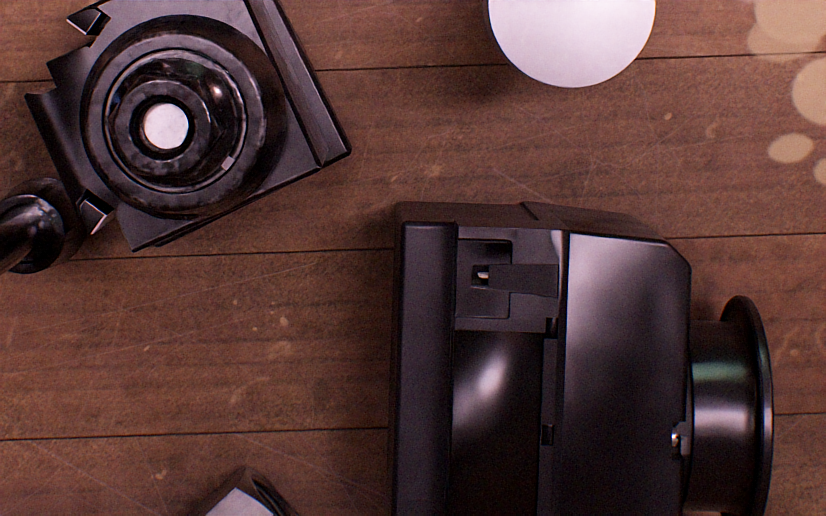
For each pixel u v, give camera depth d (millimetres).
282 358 396
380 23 393
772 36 391
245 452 397
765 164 393
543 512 345
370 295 395
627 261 345
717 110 392
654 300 346
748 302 364
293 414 396
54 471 398
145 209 335
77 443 397
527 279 344
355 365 396
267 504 380
